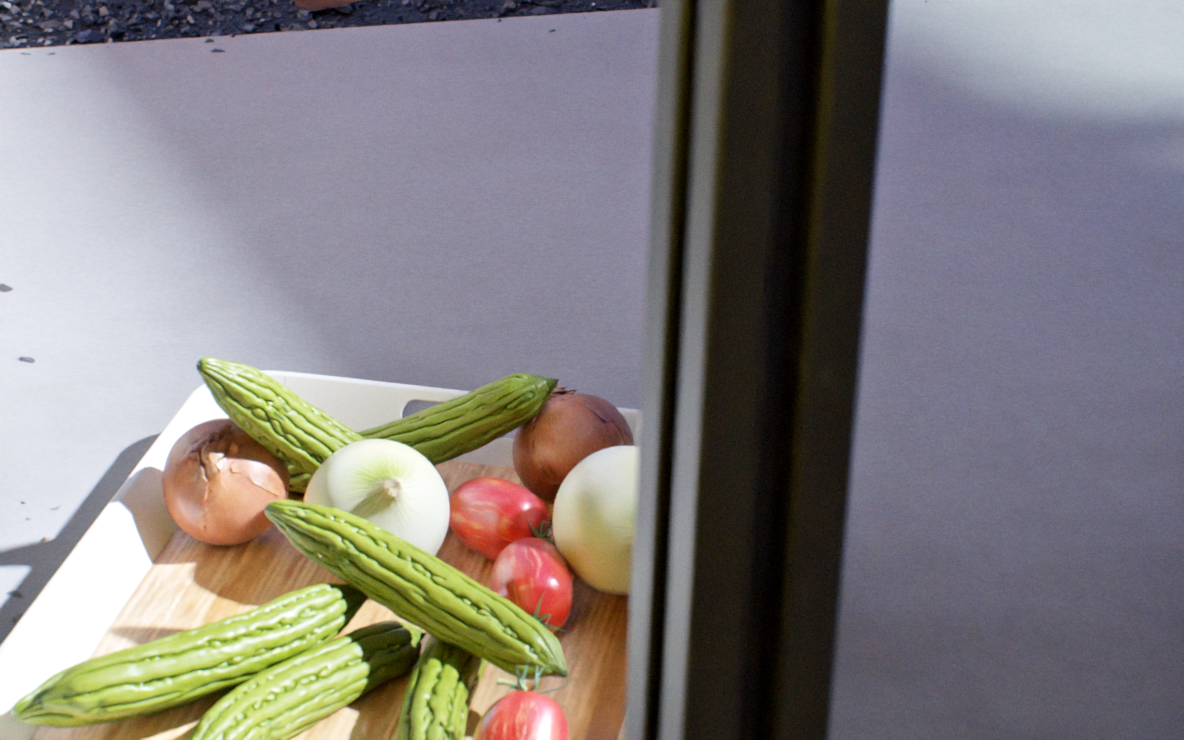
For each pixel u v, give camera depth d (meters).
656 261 0.716
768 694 0.751
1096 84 2.398
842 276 0.692
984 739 1.369
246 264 1.927
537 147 2.185
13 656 1.334
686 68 0.684
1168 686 1.425
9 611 1.453
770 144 0.668
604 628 1.445
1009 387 1.777
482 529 1.485
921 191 2.122
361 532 1.373
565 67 2.386
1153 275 1.974
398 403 1.638
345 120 2.230
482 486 1.500
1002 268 1.975
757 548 0.733
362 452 1.453
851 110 0.672
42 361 1.758
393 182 2.096
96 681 1.280
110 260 1.925
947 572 1.534
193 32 2.457
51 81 2.296
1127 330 1.875
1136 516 1.609
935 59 2.450
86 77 2.310
